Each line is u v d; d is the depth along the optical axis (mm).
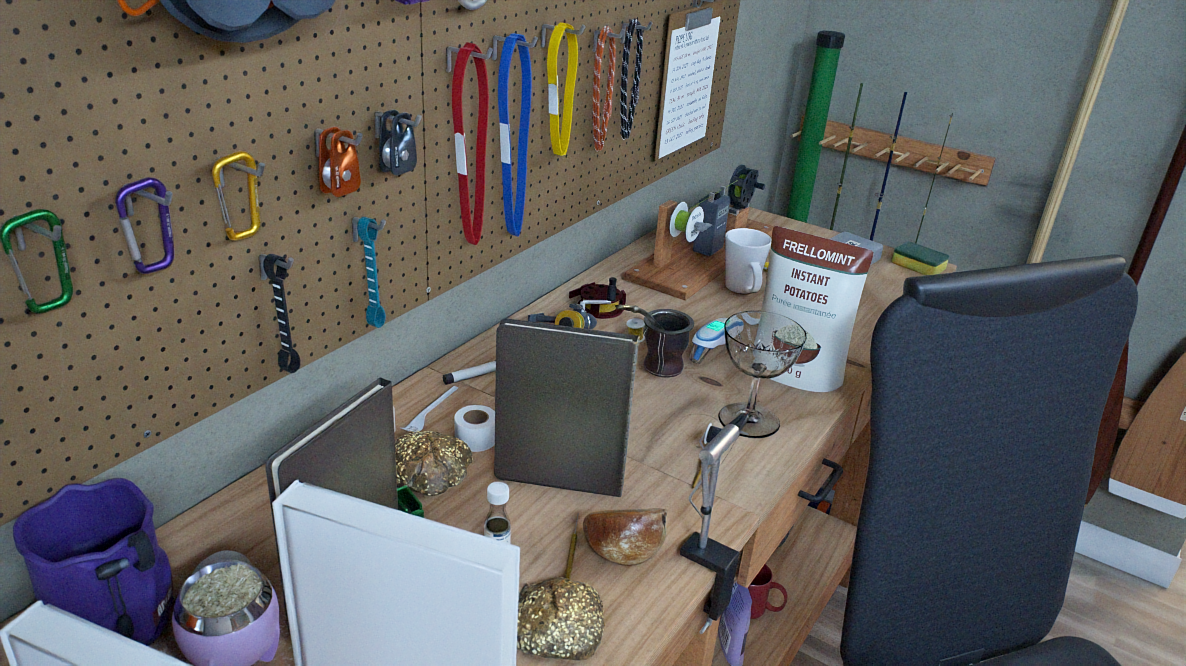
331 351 1266
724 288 1779
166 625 995
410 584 806
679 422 1383
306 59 1071
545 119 1514
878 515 1374
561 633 979
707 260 1842
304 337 1214
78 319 938
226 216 1008
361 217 1205
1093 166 2157
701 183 2177
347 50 1118
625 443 1180
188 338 1060
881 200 2386
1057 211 2169
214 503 1167
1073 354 1394
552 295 1711
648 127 1818
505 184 1407
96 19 856
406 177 1279
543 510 1193
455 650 826
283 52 1041
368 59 1151
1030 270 1319
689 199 2149
